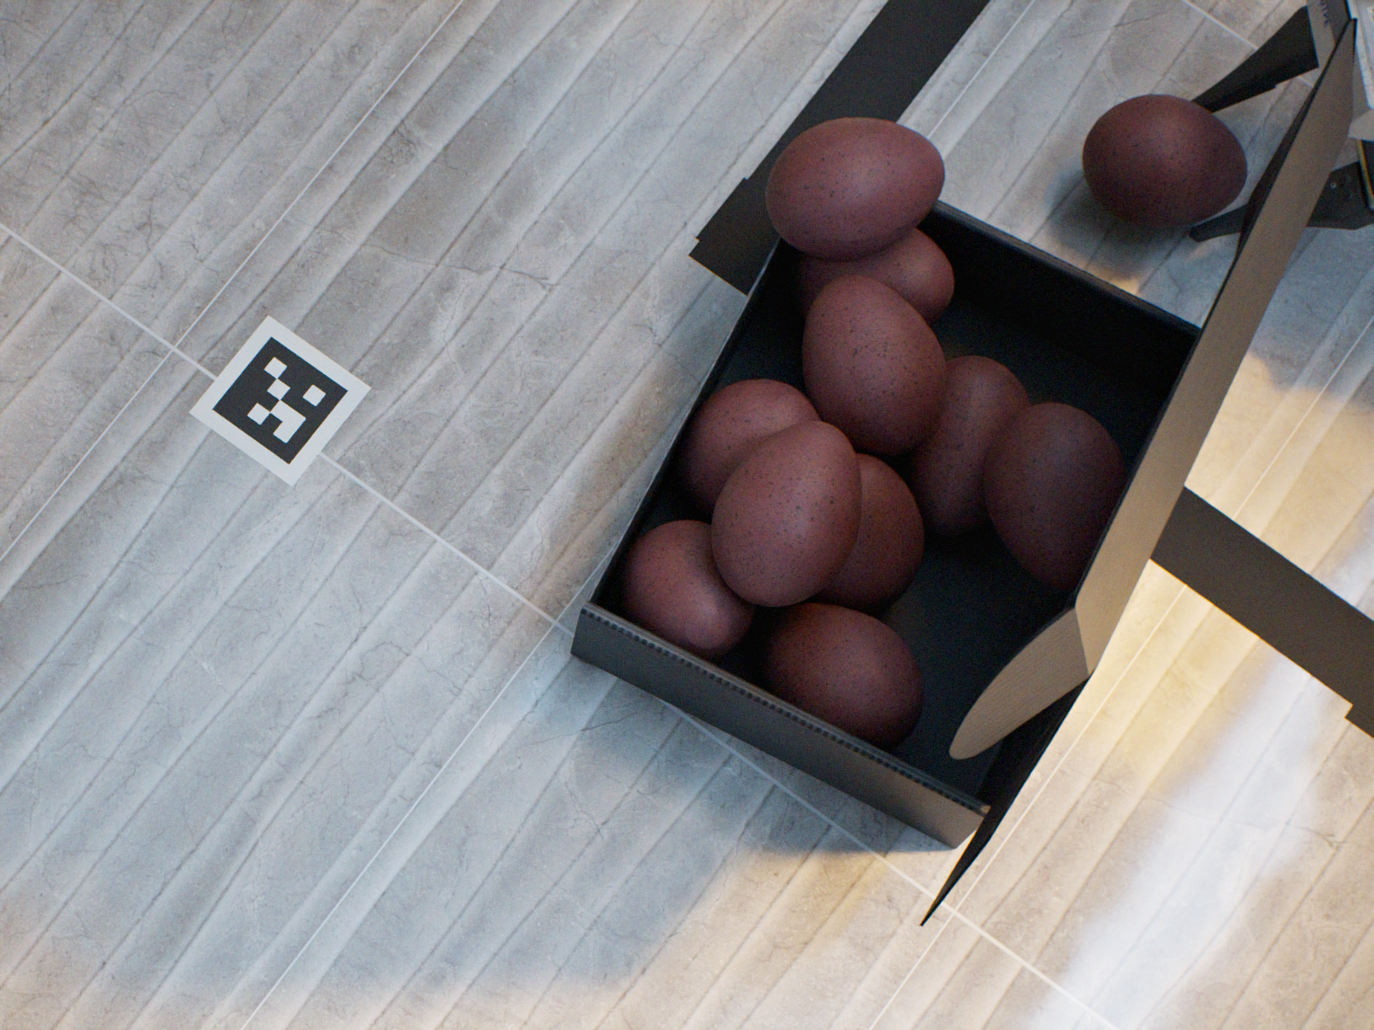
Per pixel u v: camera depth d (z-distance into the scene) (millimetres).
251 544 1178
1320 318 1192
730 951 1136
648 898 1141
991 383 1127
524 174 1213
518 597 1170
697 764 1153
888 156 1088
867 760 1089
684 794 1150
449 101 1222
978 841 967
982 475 1126
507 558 1174
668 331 1196
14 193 1215
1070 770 1150
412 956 1137
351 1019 1132
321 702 1162
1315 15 1072
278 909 1143
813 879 1142
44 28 1233
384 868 1146
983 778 1148
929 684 1157
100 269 1207
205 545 1178
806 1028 1128
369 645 1167
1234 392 1185
